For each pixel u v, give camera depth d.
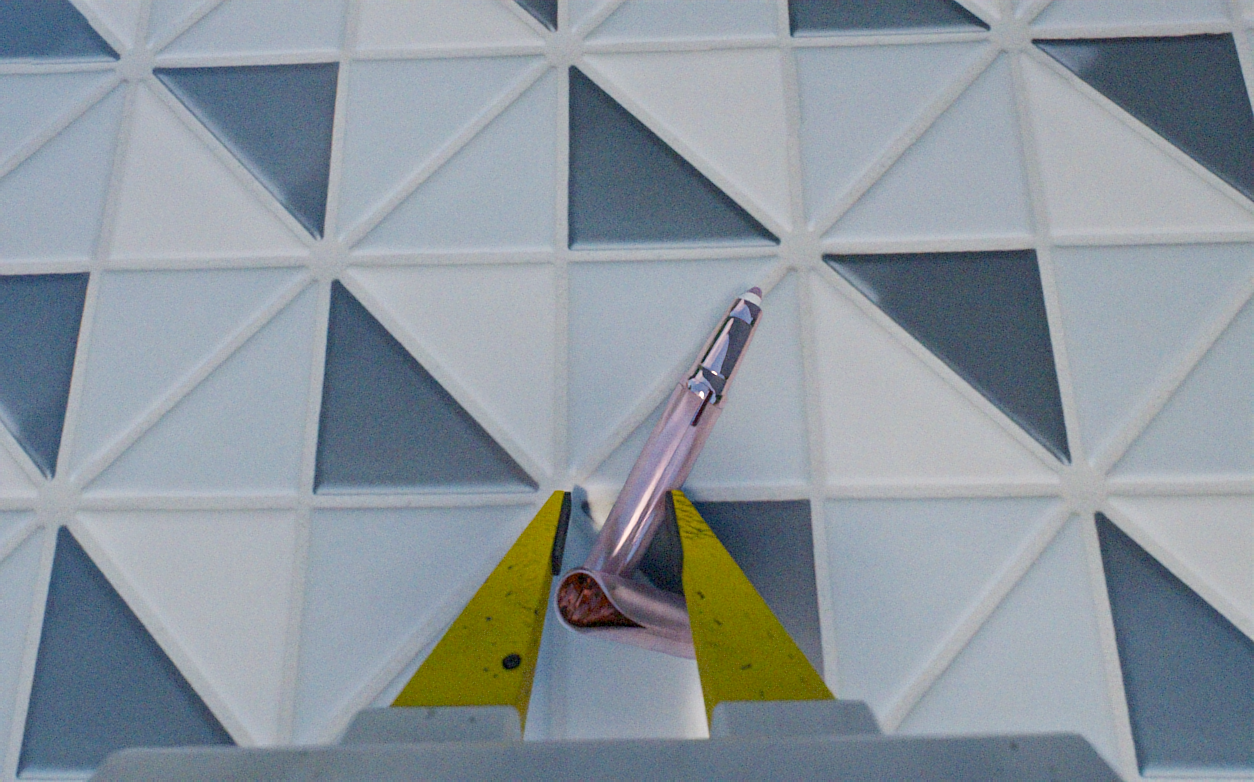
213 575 0.167
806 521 0.165
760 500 0.166
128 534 0.169
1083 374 0.171
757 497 0.167
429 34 0.200
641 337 0.177
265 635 0.163
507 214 0.186
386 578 0.165
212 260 0.186
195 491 0.171
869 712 0.078
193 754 0.055
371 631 0.162
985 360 0.172
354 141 0.193
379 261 0.184
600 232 0.184
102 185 0.192
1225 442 0.166
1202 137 0.185
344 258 0.185
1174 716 0.152
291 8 0.204
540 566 0.114
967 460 0.167
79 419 0.177
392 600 0.164
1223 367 0.170
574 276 0.181
